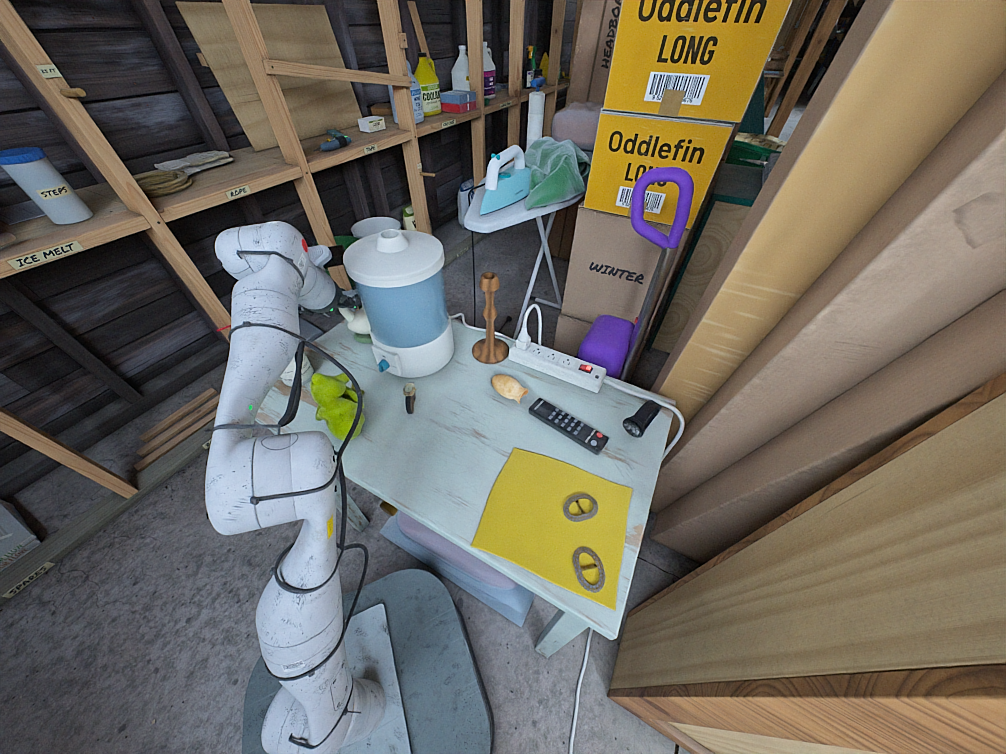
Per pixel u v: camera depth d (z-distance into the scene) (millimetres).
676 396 822
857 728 328
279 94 1251
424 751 679
